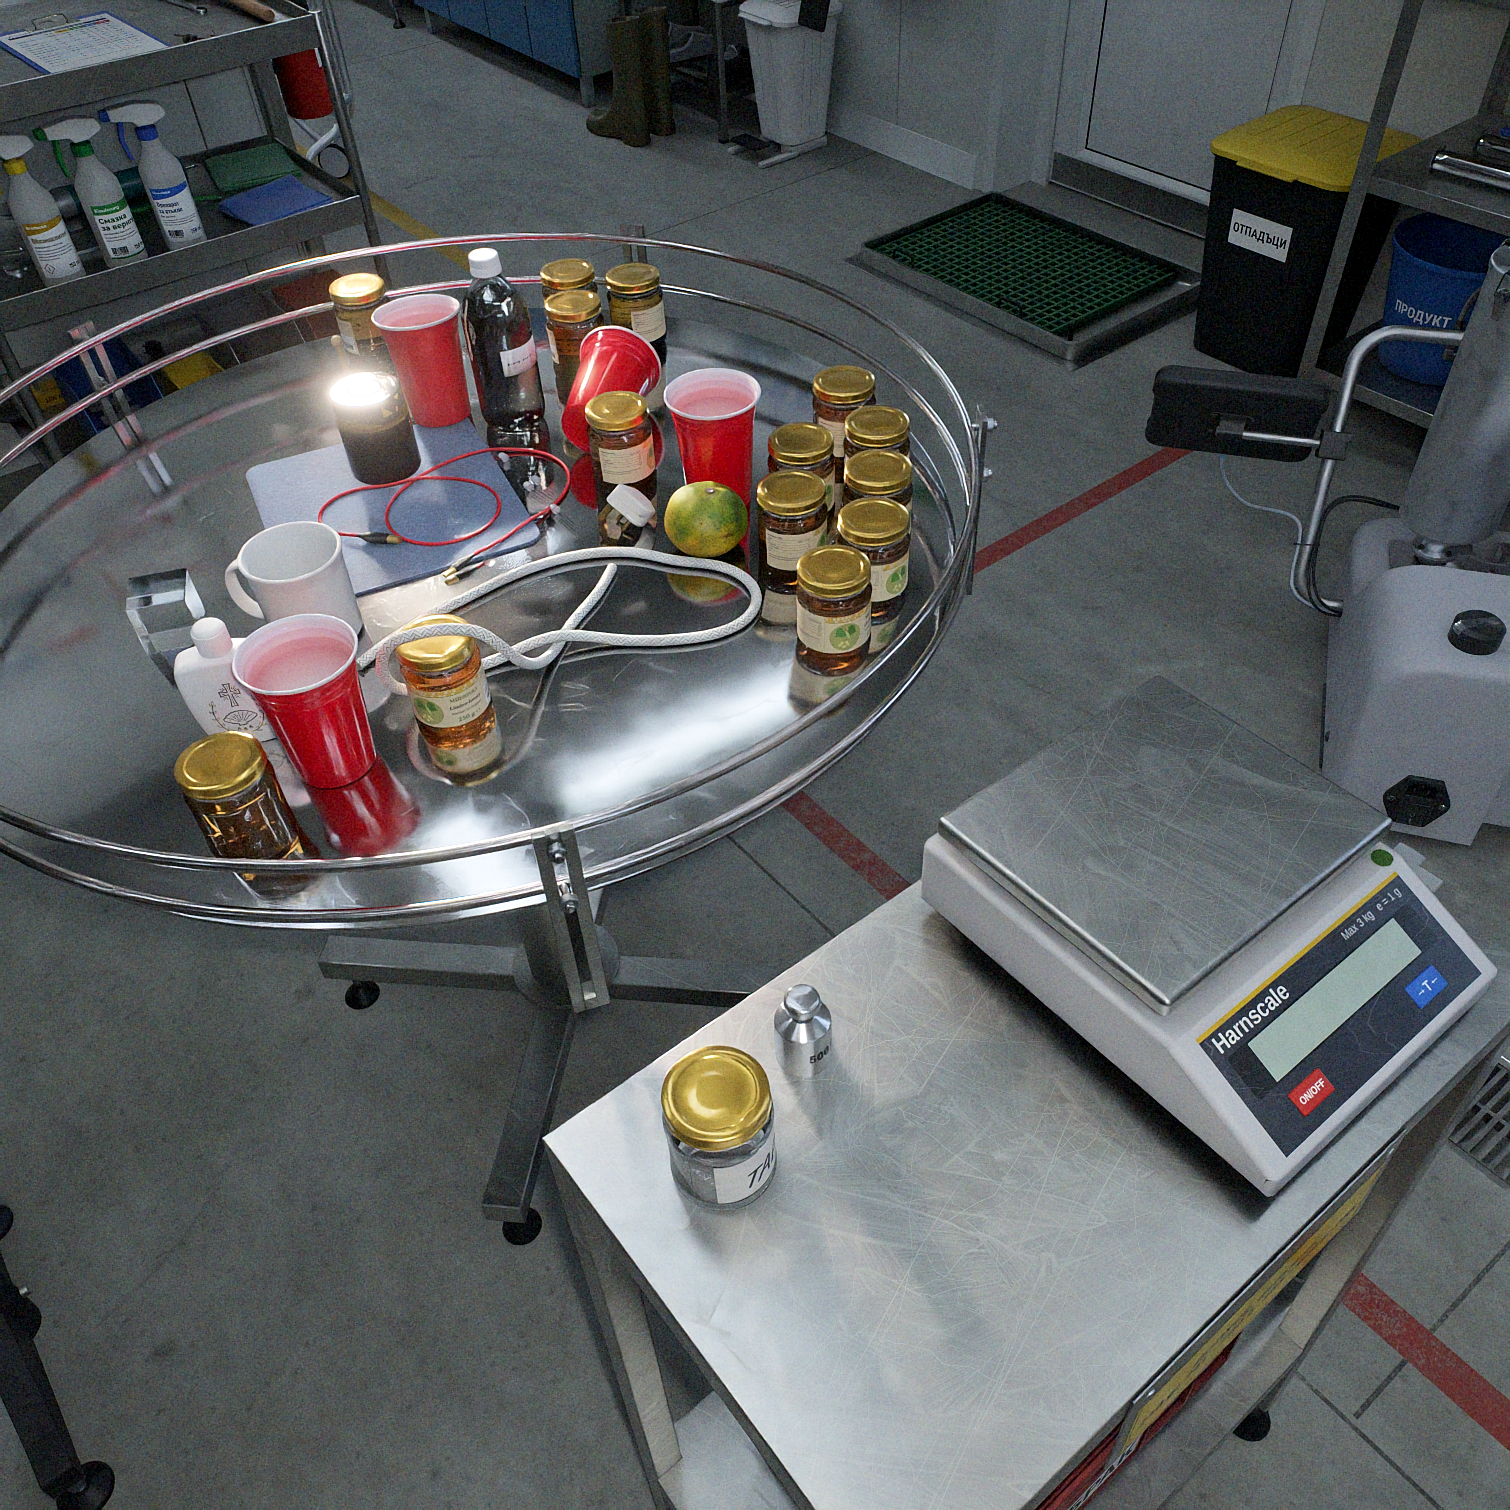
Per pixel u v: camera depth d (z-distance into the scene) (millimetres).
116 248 2518
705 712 1119
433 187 4160
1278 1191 794
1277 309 2985
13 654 1212
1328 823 862
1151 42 3524
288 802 1062
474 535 1311
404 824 1039
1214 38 3380
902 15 3901
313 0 3707
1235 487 2806
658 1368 1097
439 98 4737
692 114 4531
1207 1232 777
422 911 932
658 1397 1133
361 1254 1672
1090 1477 1109
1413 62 2843
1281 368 3067
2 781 1093
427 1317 1612
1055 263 3553
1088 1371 725
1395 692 1894
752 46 4076
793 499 1192
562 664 1172
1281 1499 1437
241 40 2426
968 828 871
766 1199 802
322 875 1005
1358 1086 798
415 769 1083
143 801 1070
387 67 4998
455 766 1084
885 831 2147
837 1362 733
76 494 1401
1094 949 802
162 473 1424
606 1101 855
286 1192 1737
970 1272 766
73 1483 1438
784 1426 711
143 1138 1803
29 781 1092
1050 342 3231
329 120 4616
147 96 2819
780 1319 751
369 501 1365
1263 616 2498
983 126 3849
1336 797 878
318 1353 1588
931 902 932
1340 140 2834
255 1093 1845
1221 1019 793
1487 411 2011
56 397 2848
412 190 4149
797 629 1163
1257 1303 820
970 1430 706
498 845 900
